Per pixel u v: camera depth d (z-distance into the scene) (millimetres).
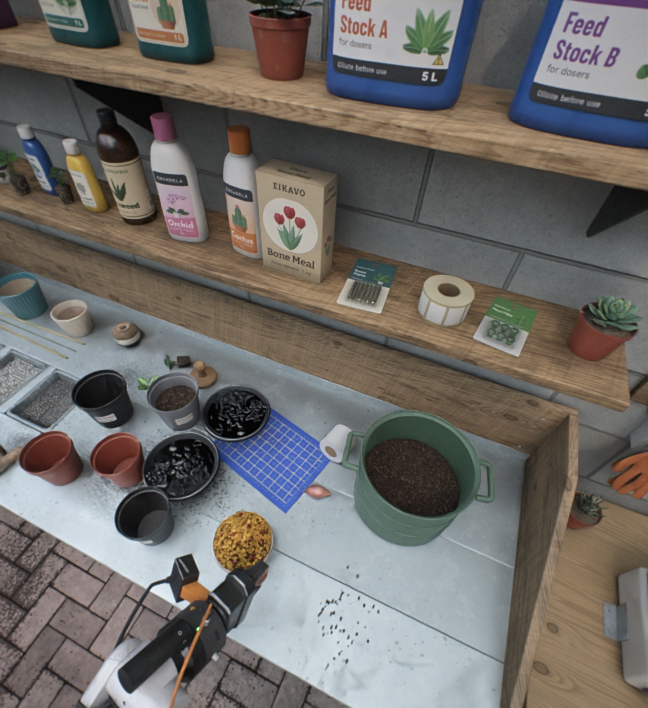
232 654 1523
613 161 435
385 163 757
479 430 1123
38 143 942
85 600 1624
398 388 1141
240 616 688
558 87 449
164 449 1047
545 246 742
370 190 806
